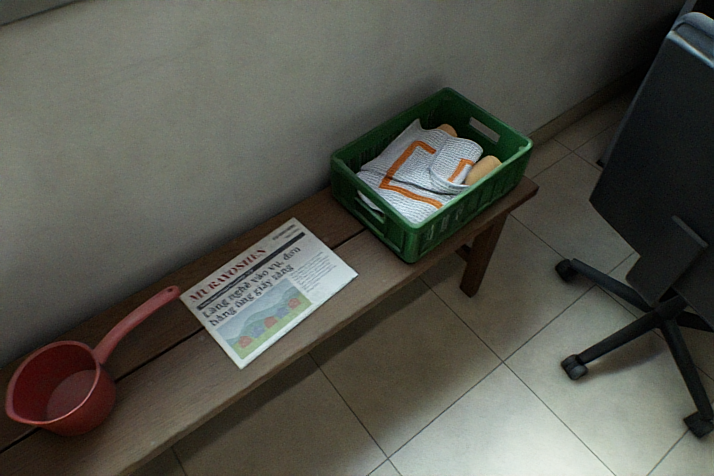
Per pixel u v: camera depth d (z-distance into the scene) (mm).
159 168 870
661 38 1943
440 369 1348
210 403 873
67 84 684
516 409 1284
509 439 1241
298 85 944
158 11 696
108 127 762
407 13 999
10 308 866
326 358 1366
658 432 1251
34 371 833
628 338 1295
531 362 1359
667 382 1326
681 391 1312
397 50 1052
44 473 806
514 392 1310
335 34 920
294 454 1220
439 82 1220
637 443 1235
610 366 1353
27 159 717
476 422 1265
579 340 1398
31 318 909
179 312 978
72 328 989
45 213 790
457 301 1471
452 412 1280
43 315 922
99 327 959
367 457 1216
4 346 912
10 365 914
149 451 827
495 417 1272
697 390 1223
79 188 799
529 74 1474
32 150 713
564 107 1793
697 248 836
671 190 853
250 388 905
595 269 1431
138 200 886
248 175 1018
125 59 711
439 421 1266
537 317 1440
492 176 1020
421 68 1141
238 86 861
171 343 940
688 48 725
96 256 909
